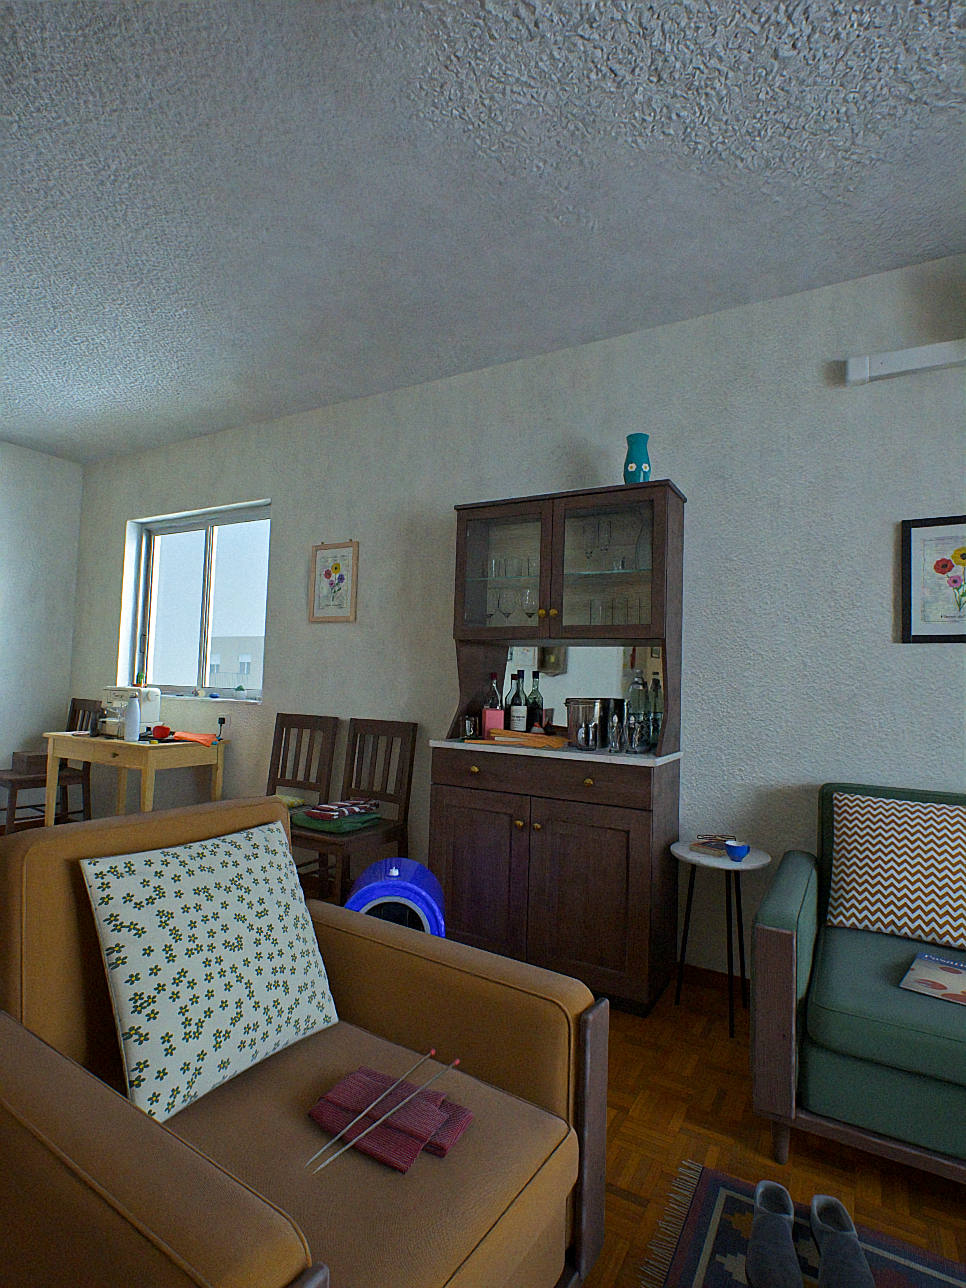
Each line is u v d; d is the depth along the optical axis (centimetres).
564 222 214.1
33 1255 72.4
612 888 227.4
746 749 247.0
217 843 126.5
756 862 216.8
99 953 112.9
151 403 369.4
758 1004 156.4
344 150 187.7
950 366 221.3
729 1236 135.1
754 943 160.5
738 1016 227.5
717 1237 134.7
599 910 229.2
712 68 159.3
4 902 107.4
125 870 111.7
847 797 210.4
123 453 456.0
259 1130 101.1
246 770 379.7
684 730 258.7
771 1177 152.7
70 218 219.7
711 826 251.5
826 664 235.5
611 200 203.7
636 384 277.2
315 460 367.5
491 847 251.7
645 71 160.7
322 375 328.3
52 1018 106.0
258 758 375.5
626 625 244.3
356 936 140.7
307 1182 91.2
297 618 366.9
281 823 144.5
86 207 214.2
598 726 255.0
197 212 214.9
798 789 237.5
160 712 422.2
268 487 385.1
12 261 244.0
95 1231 67.1
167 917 109.7
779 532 245.9
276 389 346.1
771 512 247.7
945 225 209.8
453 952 129.9
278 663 372.2
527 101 170.0
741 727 248.4
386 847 327.0
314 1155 96.6
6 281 256.8
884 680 226.4
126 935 105.9
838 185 194.7
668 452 268.6
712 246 223.4
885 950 179.6
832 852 206.3
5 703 440.7
